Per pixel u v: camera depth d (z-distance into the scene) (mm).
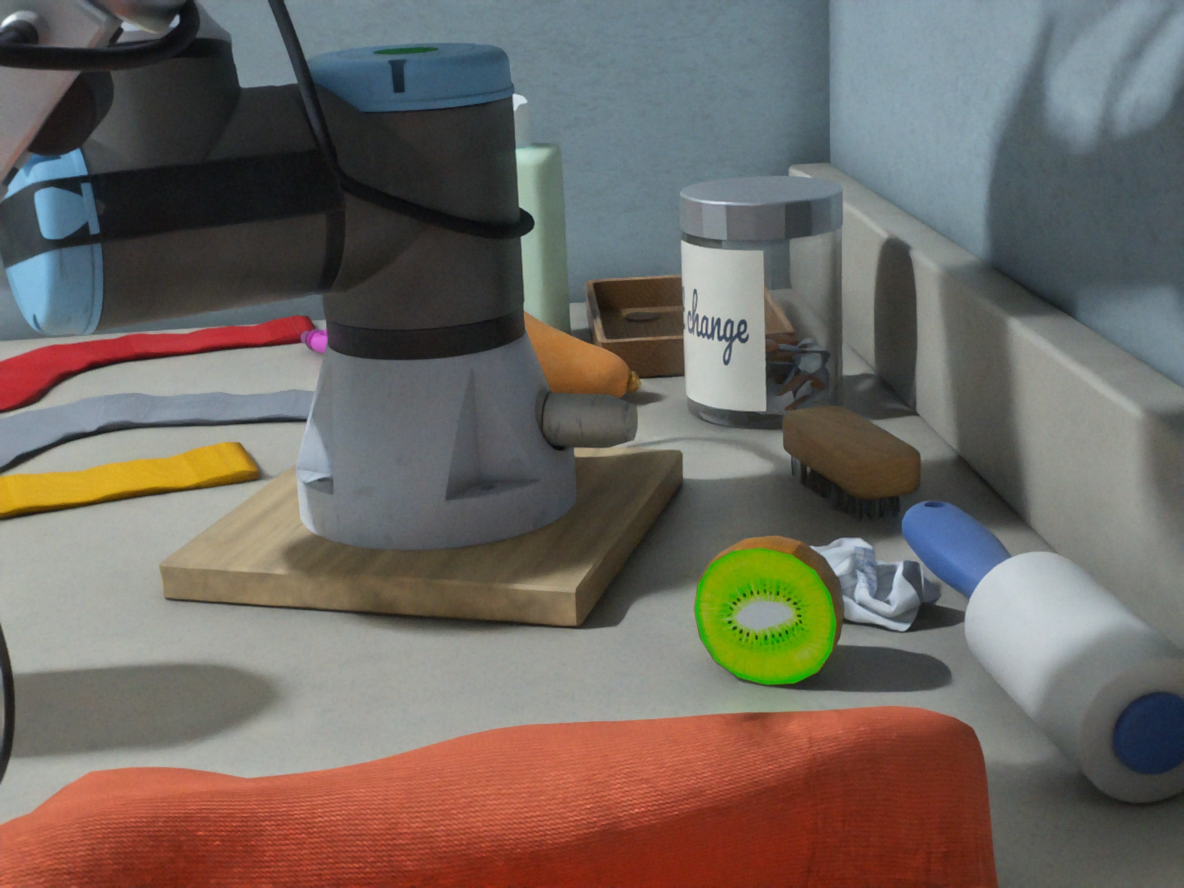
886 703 663
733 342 980
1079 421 753
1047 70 852
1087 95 804
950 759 469
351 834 446
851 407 1028
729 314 976
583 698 679
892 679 682
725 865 454
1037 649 608
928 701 663
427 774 455
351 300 783
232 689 700
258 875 451
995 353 857
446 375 783
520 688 690
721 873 455
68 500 918
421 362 781
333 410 799
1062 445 775
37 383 1146
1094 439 737
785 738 459
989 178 949
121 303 714
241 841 450
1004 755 620
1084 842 563
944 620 733
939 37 1020
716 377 992
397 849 445
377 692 692
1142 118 745
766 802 451
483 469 800
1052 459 789
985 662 651
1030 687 608
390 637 742
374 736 656
